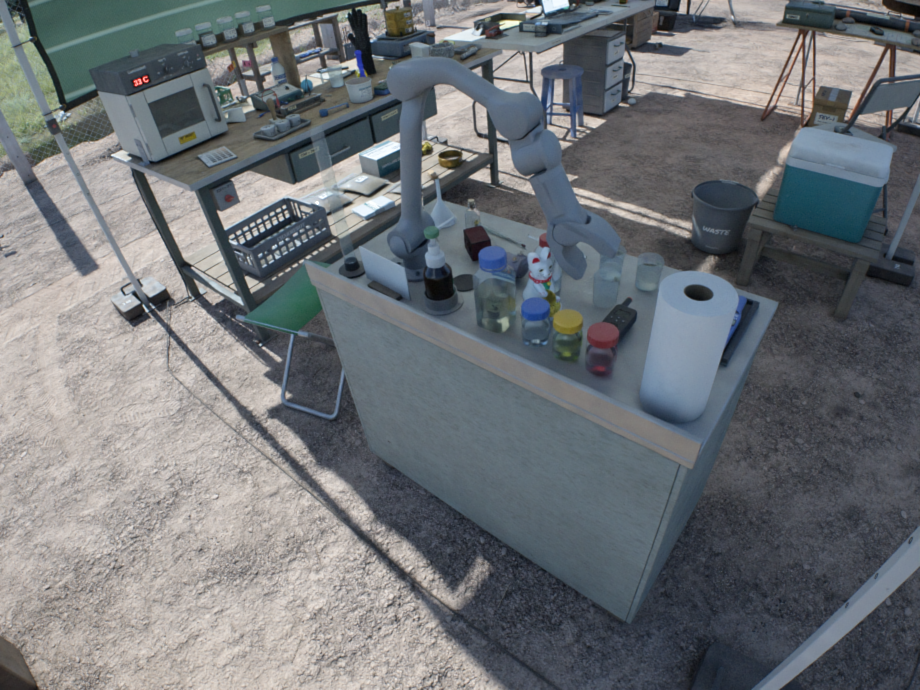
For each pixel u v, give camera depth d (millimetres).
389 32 2922
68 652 1375
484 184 3378
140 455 1933
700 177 3188
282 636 1396
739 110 4019
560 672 1269
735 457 1687
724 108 4072
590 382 957
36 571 1581
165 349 2409
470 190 3332
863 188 1846
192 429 2011
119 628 1430
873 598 660
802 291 2283
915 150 3306
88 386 2263
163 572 1564
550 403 966
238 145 2068
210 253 2625
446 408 1241
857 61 4986
